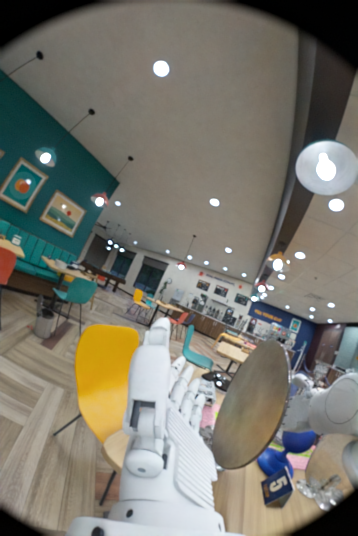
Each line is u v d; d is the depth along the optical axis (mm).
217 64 517
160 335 92
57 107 1203
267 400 182
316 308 3344
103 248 10311
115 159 2466
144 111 1271
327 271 1682
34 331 1282
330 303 2506
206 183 2343
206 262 6963
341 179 394
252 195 2069
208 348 4443
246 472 153
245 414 215
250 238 3345
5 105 696
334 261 1393
